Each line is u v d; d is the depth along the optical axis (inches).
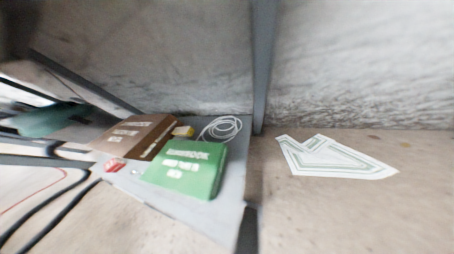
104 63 15.91
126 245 14.80
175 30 9.89
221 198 10.14
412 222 9.94
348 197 12.32
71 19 10.90
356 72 10.05
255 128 20.75
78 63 17.15
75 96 31.44
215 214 9.32
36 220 22.61
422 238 9.22
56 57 16.89
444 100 10.76
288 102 15.60
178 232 14.28
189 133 18.26
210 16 8.46
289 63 10.53
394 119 14.44
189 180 9.84
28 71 23.08
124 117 42.04
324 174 14.59
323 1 6.68
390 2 6.23
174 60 12.93
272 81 12.82
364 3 6.44
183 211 10.20
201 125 20.83
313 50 9.14
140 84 19.03
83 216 20.17
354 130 18.13
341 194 12.67
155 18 9.33
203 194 8.55
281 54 9.93
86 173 26.65
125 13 9.45
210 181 9.20
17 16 8.33
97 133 23.55
